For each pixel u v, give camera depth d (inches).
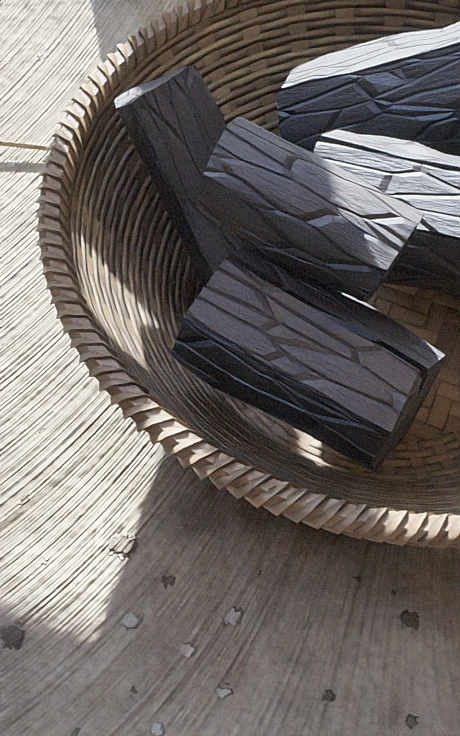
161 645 18.18
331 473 18.40
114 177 19.60
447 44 18.71
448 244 17.44
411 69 18.93
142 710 17.67
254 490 15.90
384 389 16.60
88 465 19.63
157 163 18.72
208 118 19.63
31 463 19.59
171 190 18.90
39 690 17.74
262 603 18.59
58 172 18.36
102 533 19.04
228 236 19.68
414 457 19.64
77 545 18.92
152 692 17.81
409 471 19.51
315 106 19.69
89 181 19.05
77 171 18.79
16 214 22.13
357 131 19.46
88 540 18.97
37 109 23.44
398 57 19.10
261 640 18.29
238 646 18.23
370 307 17.57
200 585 18.69
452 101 18.69
